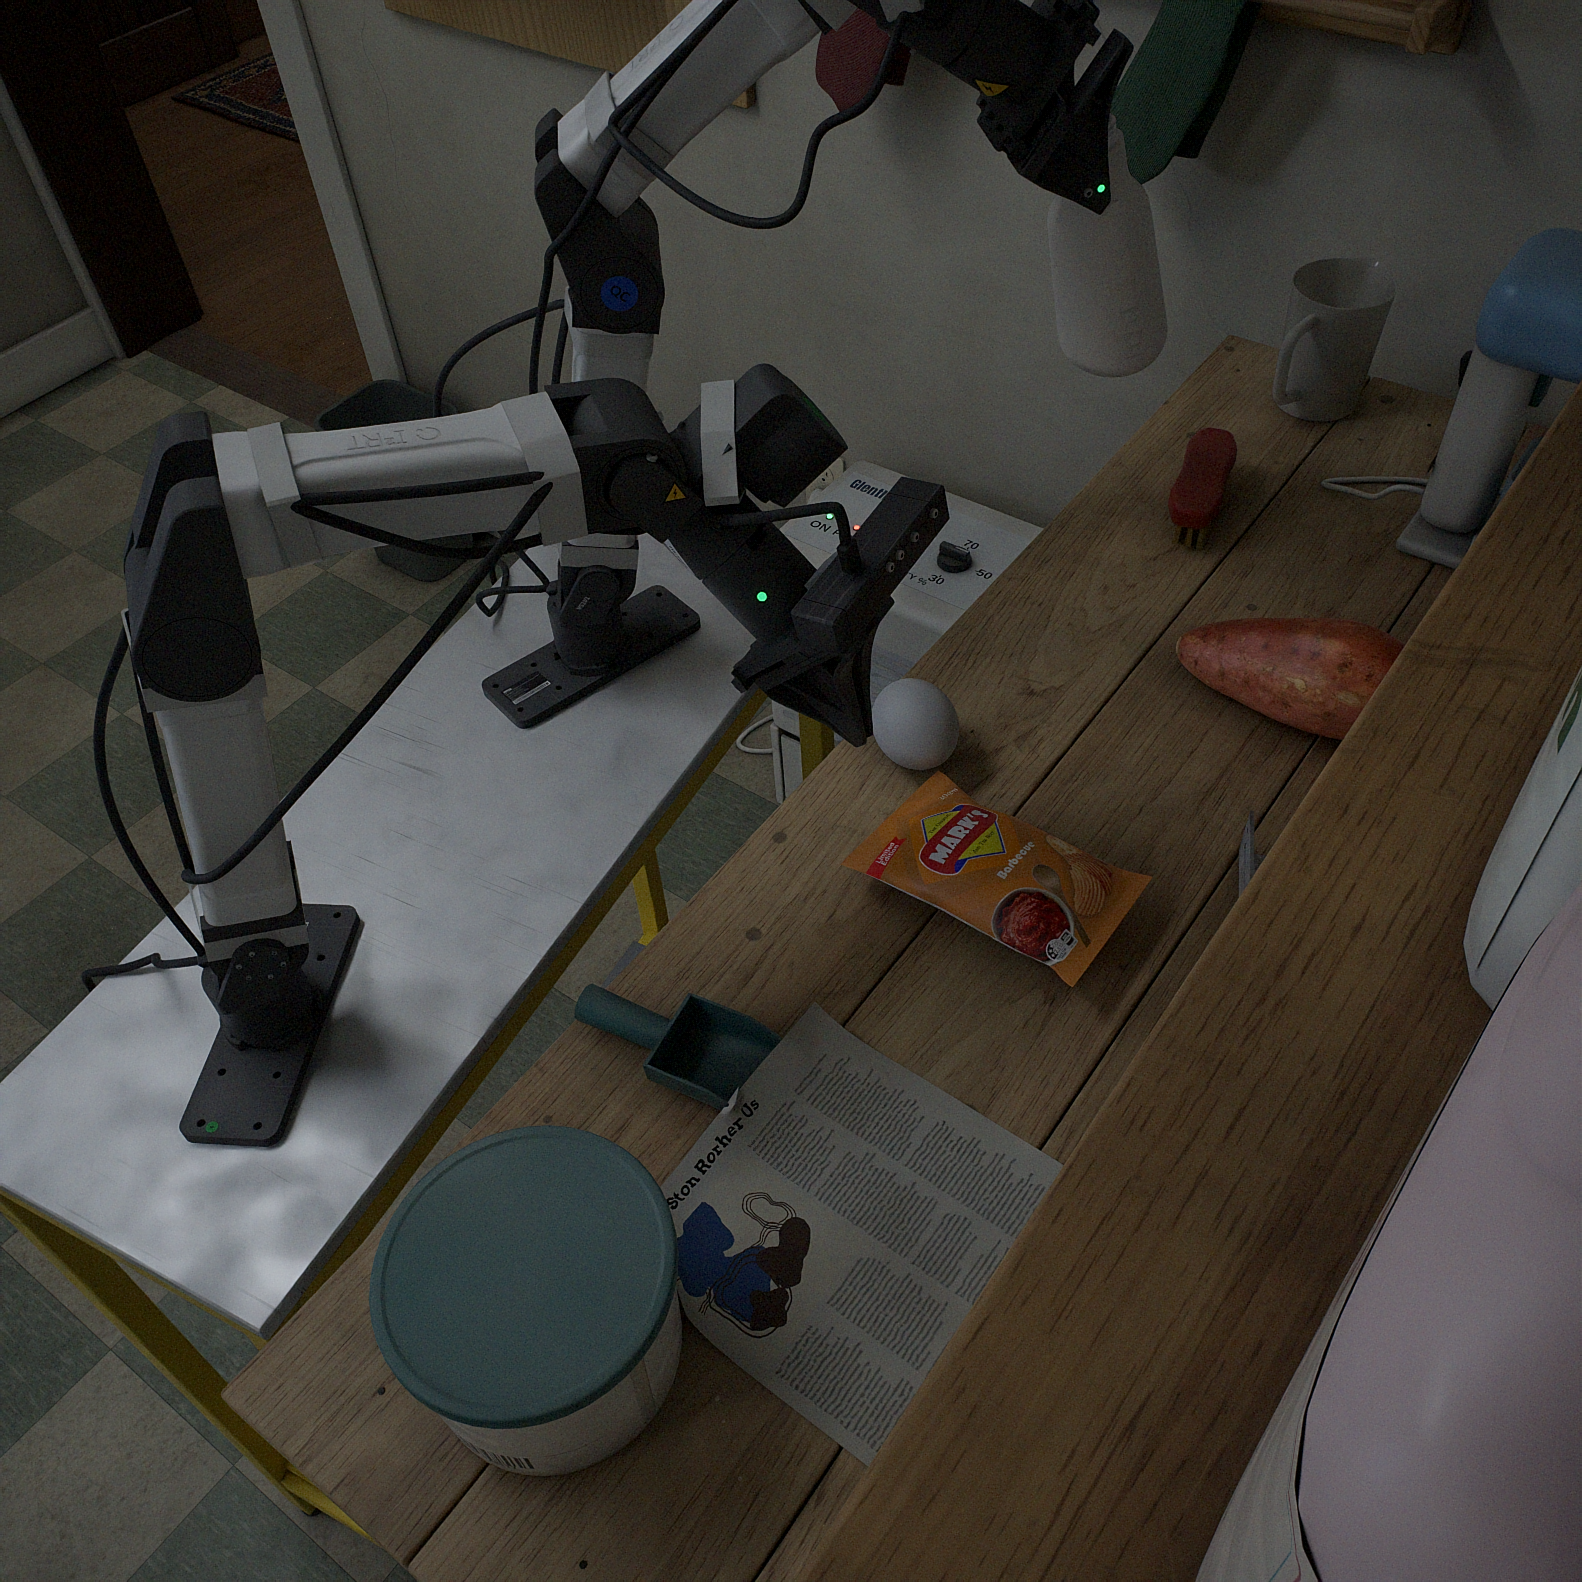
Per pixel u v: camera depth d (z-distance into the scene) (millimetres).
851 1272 836
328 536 769
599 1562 742
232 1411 1390
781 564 867
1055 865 970
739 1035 936
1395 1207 225
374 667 2544
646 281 1000
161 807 2343
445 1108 1028
